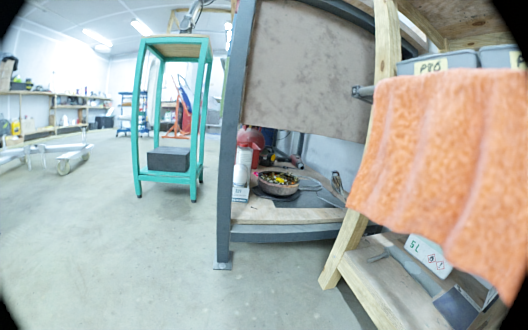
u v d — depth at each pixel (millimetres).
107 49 3009
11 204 267
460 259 71
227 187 404
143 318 240
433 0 141
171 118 4303
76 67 2401
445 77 96
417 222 135
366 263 309
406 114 161
